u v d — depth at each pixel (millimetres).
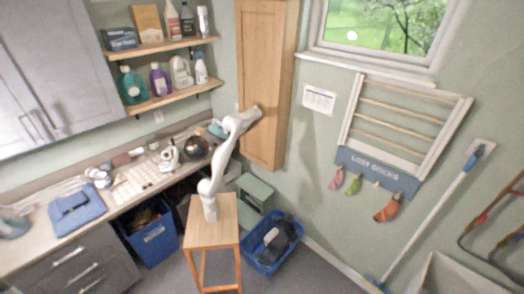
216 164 1304
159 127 1998
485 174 991
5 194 1396
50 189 1539
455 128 958
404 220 1360
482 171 994
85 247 1366
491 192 1004
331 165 1567
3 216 1361
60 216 1344
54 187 1554
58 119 1203
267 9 1224
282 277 1944
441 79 956
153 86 1644
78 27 1109
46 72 1093
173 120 2073
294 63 1414
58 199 1432
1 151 1087
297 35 1319
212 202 1398
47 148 1470
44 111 1148
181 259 2064
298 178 1867
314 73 1355
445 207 1166
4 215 1367
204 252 1984
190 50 1906
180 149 1913
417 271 1324
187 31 1659
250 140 1870
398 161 1219
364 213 1547
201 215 1551
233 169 2443
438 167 1108
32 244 1218
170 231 1936
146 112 1855
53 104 1162
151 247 1852
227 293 1842
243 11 1351
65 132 1244
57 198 1437
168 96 1708
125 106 1568
